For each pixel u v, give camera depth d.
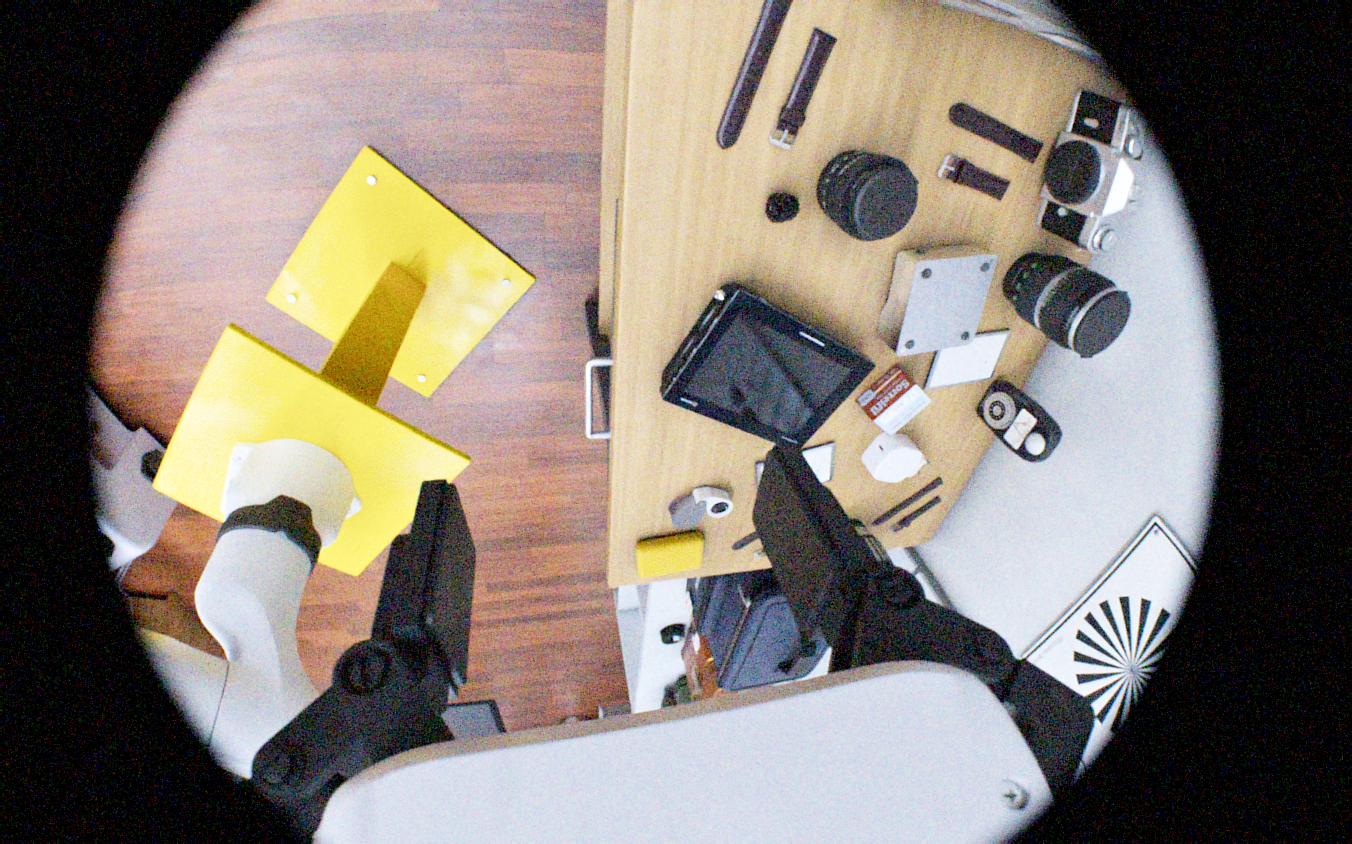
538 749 0.059
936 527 0.771
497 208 1.104
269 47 0.810
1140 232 0.442
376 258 1.102
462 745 0.060
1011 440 0.557
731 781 0.057
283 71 0.846
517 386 1.399
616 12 0.778
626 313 0.439
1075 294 0.411
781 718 0.063
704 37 0.321
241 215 0.986
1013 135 0.397
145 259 0.975
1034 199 0.444
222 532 0.506
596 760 0.058
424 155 1.006
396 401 1.352
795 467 0.120
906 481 0.676
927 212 0.433
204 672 0.375
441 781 0.055
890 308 0.473
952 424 0.622
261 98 0.863
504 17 0.884
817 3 0.318
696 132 0.360
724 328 0.431
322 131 0.932
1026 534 0.614
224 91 0.831
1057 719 0.080
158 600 1.581
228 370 0.537
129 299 1.014
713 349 0.443
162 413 1.214
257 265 1.058
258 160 0.931
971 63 0.357
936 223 0.442
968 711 0.064
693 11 0.310
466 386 1.367
